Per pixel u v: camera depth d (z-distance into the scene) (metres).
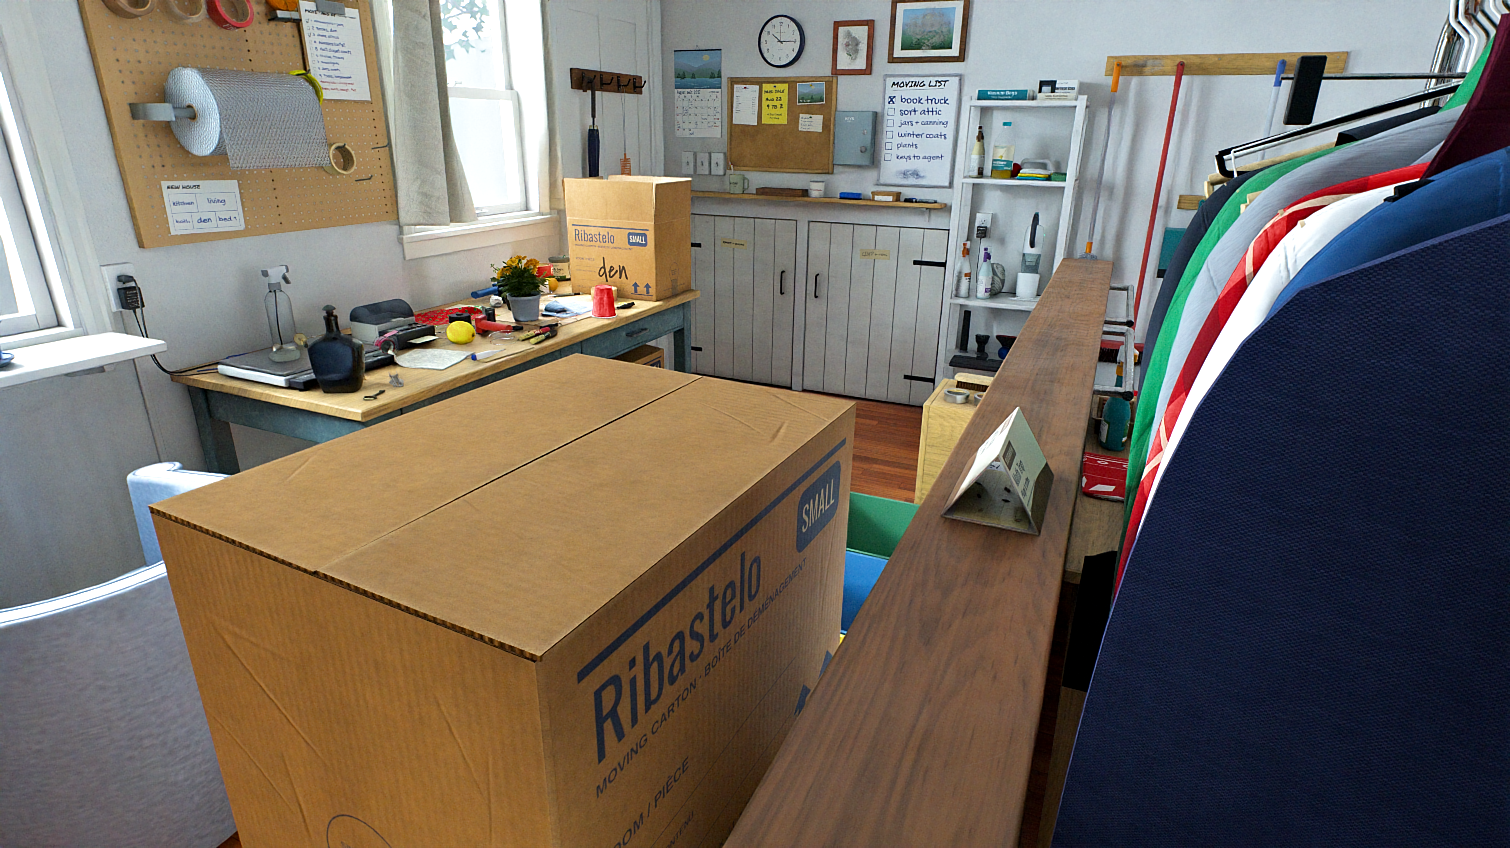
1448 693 0.246
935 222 3.965
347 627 0.424
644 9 4.090
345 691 0.445
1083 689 0.952
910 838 0.367
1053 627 0.528
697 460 0.572
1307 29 3.151
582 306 3.088
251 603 0.464
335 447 0.580
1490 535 0.229
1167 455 0.444
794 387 4.573
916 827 0.373
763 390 0.727
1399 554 0.241
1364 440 0.237
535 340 2.574
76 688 1.276
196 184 2.211
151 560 1.836
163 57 2.089
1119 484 1.542
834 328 4.364
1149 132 3.476
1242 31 3.236
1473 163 0.257
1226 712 0.280
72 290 2.011
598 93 3.865
